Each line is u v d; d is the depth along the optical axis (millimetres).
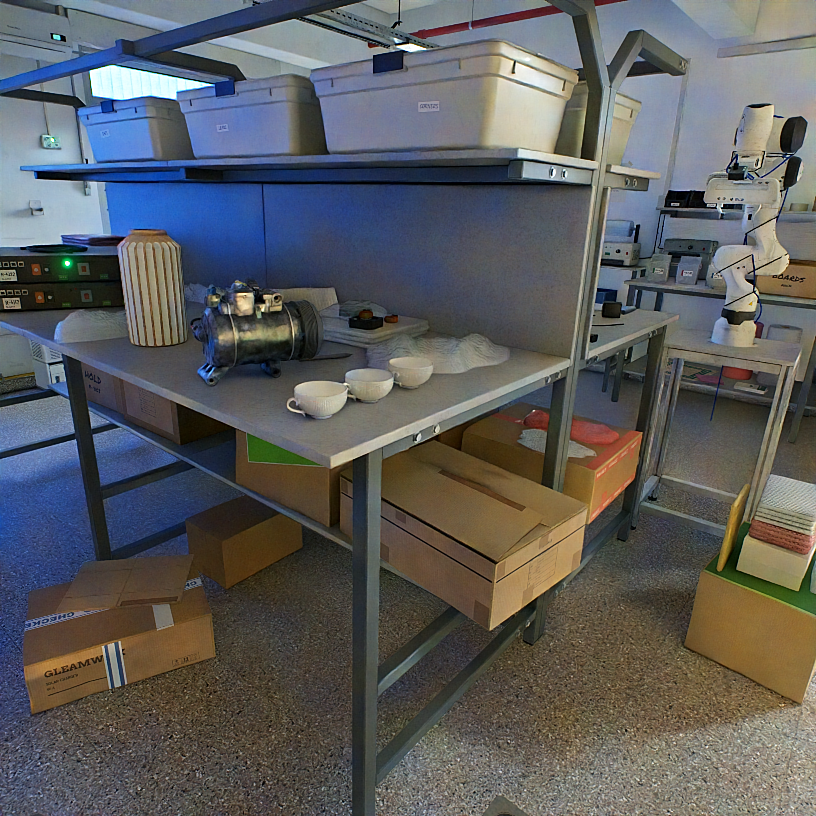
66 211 4210
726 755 1561
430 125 1285
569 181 1361
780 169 2044
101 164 2208
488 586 1338
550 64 1277
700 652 1909
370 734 1249
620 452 1935
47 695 1620
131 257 1479
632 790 1459
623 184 1610
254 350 1256
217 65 1956
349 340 1642
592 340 1766
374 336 1593
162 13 4097
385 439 1026
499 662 1854
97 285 2039
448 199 1705
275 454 1696
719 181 1792
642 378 4891
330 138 1487
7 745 1526
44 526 2530
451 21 5301
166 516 2638
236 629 1961
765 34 3887
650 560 2419
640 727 1637
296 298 2051
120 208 2959
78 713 1626
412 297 1878
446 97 1236
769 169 2061
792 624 1696
